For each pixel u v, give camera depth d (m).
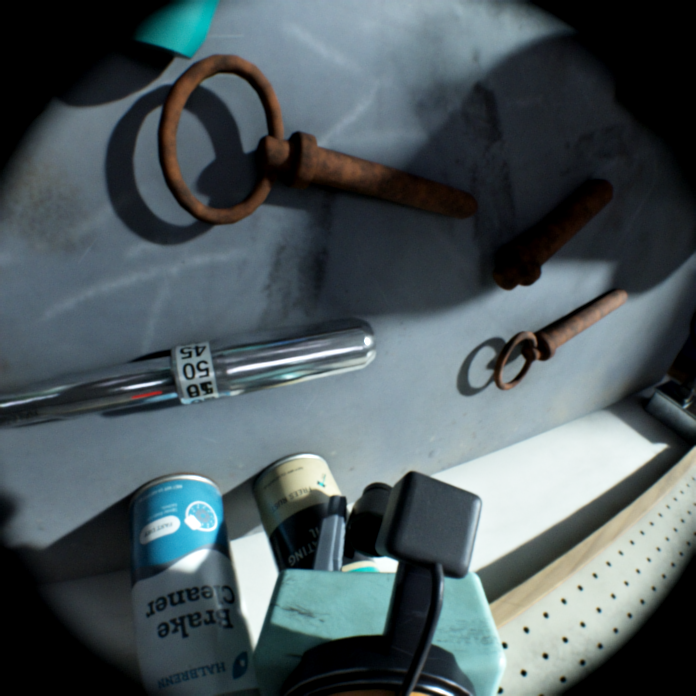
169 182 0.129
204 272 0.170
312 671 0.096
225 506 0.272
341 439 0.288
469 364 0.308
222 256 0.169
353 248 0.198
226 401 0.218
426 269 0.229
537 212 0.244
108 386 0.155
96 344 0.164
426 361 0.280
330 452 0.291
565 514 0.382
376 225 0.196
